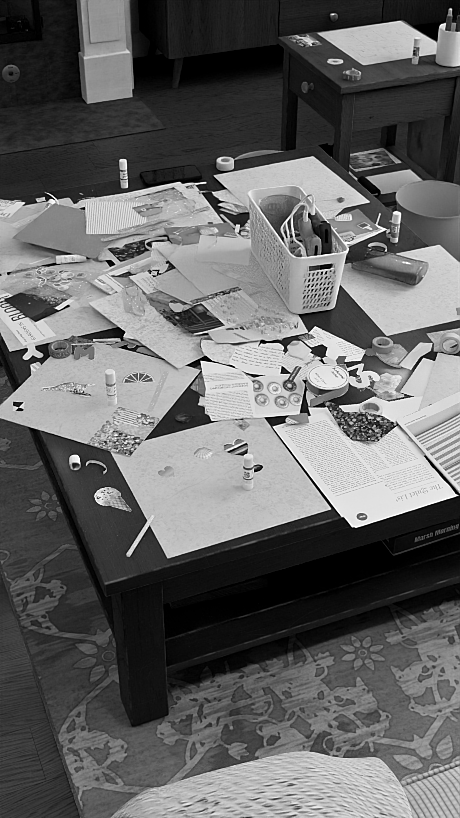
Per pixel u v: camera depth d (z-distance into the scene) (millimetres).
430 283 2520
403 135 4260
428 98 3307
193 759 2031
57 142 4186
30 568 2414
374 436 2062
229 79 4713
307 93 3411
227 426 2102
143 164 4048
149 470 1999
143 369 2248
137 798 1236
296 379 2221
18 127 4295
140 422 2108
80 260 2580
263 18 4583
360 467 2005
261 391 2189
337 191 2885
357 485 1966
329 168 2997
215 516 1904
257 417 2121
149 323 2368
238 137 4240
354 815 1236
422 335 2352
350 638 2261
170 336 2333
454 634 2270
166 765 2021
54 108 4446
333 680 2176
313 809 1220
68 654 2225
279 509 1918
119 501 1933
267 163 3020
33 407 2145
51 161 4065
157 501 1933
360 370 2246
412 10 4825
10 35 4270
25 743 2067
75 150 4141
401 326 2379
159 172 2952
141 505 1925
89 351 2295
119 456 2030
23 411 2135
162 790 1241
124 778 1999
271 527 1883
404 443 2060
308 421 2100
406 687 2163
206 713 2112
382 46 3412
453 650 2237
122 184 2891
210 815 1202
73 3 4313
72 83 4497
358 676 2184
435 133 3661
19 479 2647
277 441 2067
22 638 2268
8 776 2010
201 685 2165
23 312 2409
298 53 3364
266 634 2100
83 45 4368
